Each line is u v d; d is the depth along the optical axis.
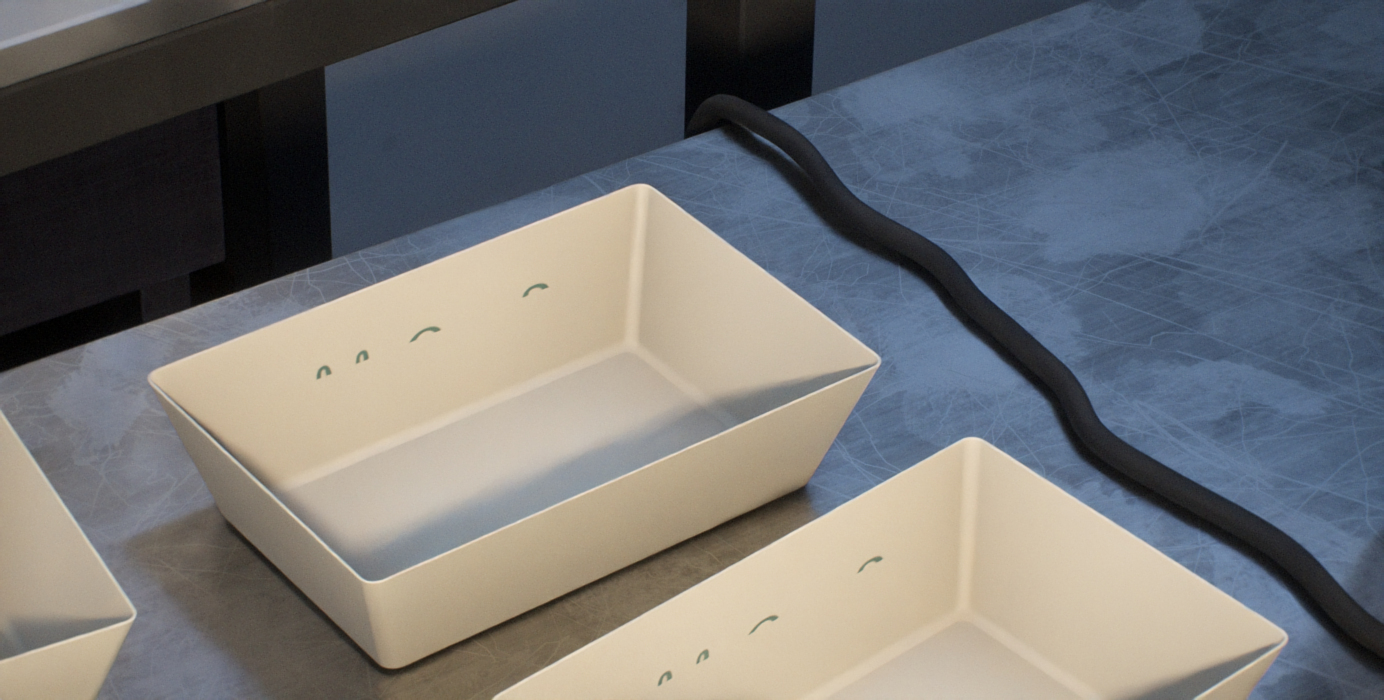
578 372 0.992
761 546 0.934
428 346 0.966
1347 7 1.157
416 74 2.472
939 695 0.888
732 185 1.068
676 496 0.914
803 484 0.951
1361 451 0.971
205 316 1.011
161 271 2.420
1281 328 1.016
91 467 0.955
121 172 2.364
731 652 0.868
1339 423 0.981
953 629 0.908
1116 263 1.040
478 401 0.978
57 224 2.355
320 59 1.259
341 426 0.956
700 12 1.389
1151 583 0.873
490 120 2.528
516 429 0.971
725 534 0.938
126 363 0.992
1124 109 1.106
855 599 0.891
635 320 1.001
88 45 1.197
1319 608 0.919
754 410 0.968
